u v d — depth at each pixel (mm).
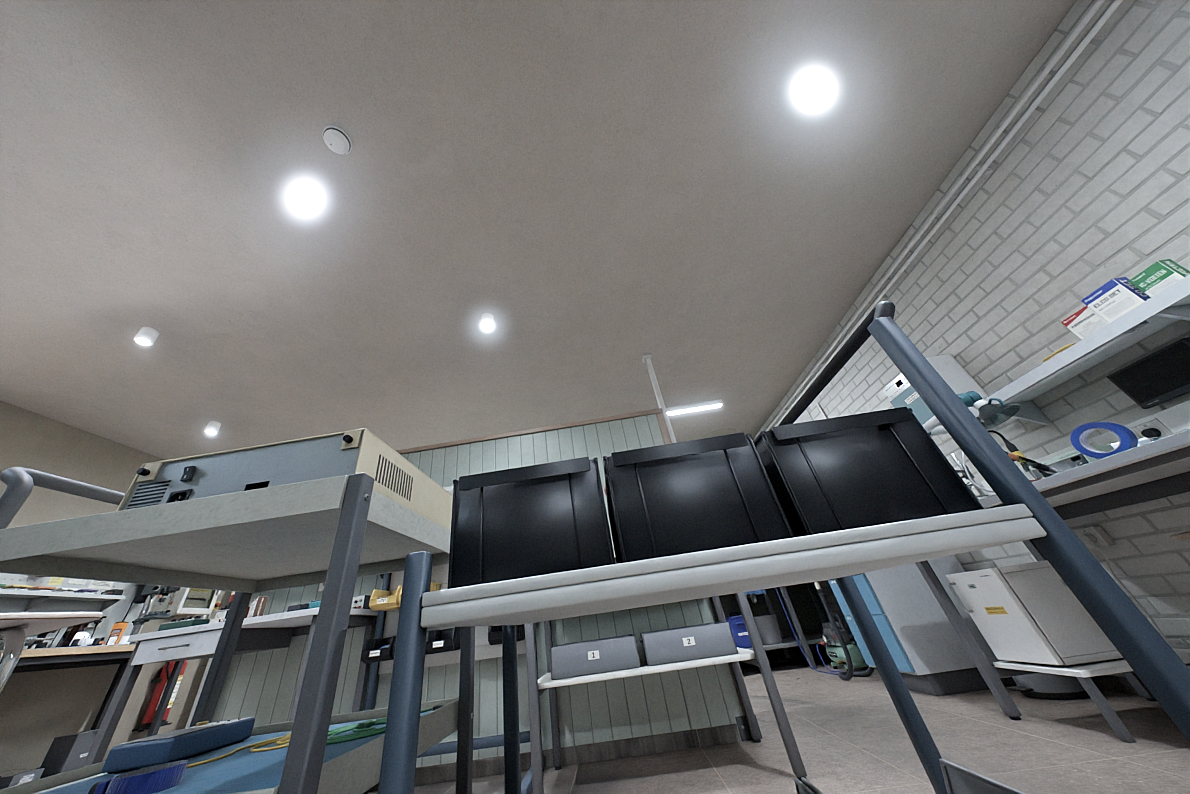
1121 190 1434
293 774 321
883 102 1696
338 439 555
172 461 566
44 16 1185
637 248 2200
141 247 1839
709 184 1923
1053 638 1446
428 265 2124
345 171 1665
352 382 2932
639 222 2058
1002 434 1985
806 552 389
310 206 1687
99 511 3043
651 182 1877
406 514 602
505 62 1417
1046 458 1774
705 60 1487
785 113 1685
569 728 1847
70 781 527
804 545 393
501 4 1286
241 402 2974
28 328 2152
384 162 1653
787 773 1365
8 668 852
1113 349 1477
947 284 2141
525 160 1718
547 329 2694
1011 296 1844
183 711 3389
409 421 3532
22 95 1331
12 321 2100
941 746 1402
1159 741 1213
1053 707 1617
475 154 1671
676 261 2317
